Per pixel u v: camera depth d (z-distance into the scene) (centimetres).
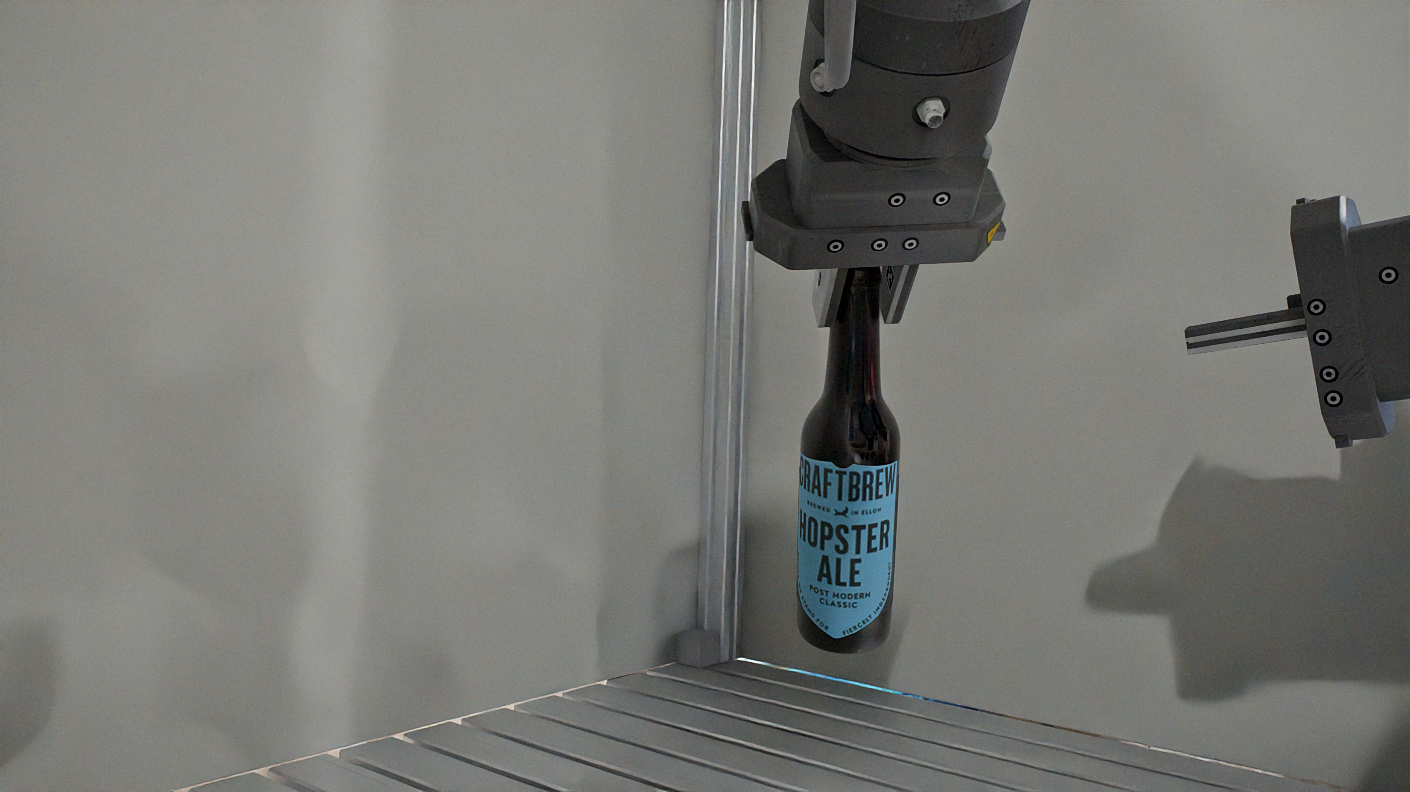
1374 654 72.5
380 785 68.4
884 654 94.4
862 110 47.1
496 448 84.5
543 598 88.5
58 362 60.9
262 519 70.2
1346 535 73.6
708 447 102.5
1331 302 55.8
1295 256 56.7
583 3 90.2
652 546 98.2
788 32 101.6
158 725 65.6
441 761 73.0
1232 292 78.1
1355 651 73.1
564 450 89.8
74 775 62.1
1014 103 88.2
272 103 70.0
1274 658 76.1
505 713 83.9
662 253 98.2
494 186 83.7
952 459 90.9
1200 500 79.2
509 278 85.0
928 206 53.0
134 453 64.1
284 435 71.2
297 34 71.2
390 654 77.7
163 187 65.0
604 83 92.2
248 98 68.8
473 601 83.2
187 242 66.1
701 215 102.1
